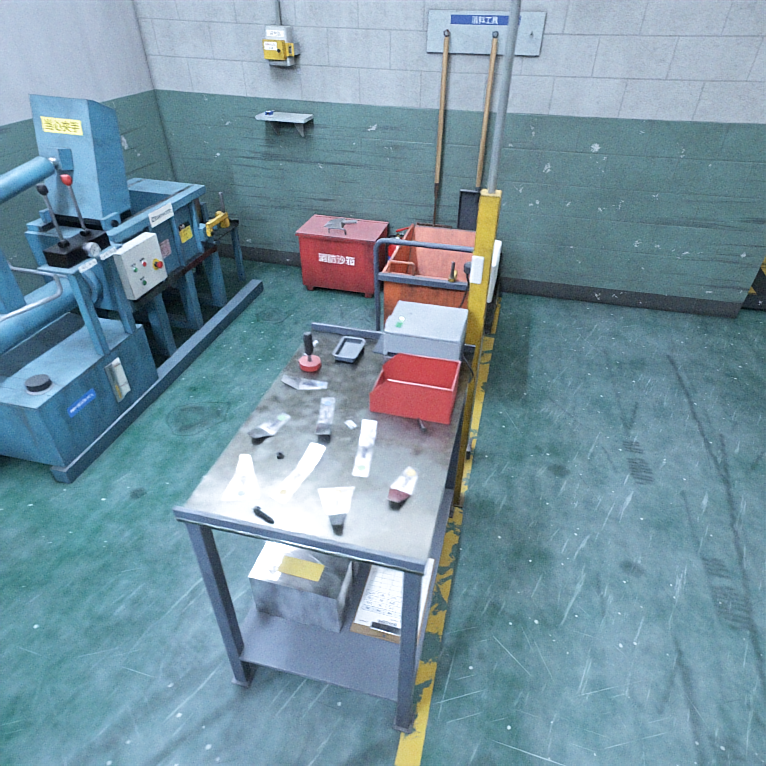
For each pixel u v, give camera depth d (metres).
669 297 3.740
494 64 3.157
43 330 2.670
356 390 1.663
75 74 3.149
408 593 1.224
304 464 1.395
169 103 3.816
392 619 1.748
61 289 2.342
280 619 1.748
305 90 3.539
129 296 2.646
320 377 1.716
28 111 2.900
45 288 2.491
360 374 1.732
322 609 1.660
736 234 3.413
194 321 3.318
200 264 3.939
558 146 3.363
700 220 3.414
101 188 2.540
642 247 3.591
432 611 1.951
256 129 3.767
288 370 1.745
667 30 2.925
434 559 1.932
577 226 3.612
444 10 3.096
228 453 1.432
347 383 1.692
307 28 3.331
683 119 3.132
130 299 2.712
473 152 3.502
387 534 1.227
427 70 3.299
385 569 1.895
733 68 2.952
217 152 3.935
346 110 3.546
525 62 3.155
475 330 1.816
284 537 1.198
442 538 2.009
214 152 3.941
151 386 2.881
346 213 3.959
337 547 1.171
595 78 3.118
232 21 3.415
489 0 3.032
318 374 1.729
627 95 3.129
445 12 3.099
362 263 3.742
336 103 3.537
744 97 3.012
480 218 1.591
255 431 1.486
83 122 2.431
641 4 2.890
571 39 3.043
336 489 1.332
